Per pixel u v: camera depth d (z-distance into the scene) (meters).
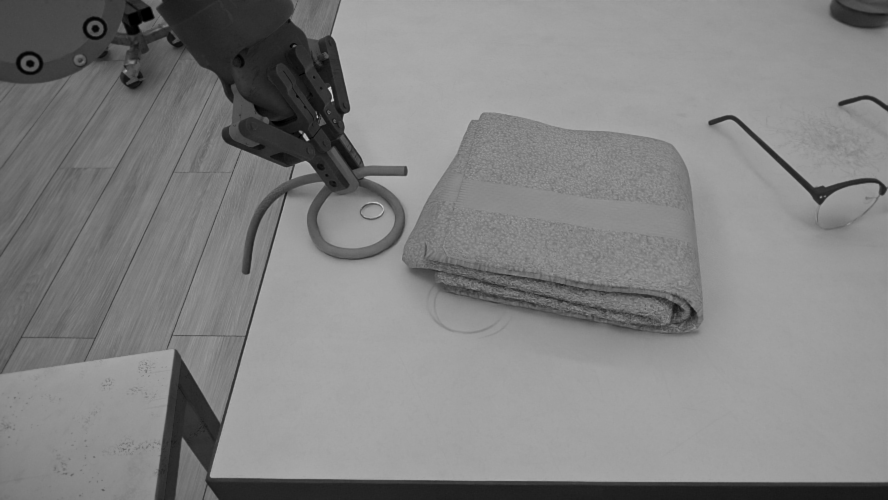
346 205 0.512
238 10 0.383
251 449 0.372
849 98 0.604
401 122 0.586
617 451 0.368
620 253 0.418
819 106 0.596
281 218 0.502
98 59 2.309
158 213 1.752
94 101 2.126
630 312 0.406
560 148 0.493
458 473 0.360
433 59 0.660
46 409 0.520
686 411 0.385
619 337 0.422
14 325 1.498
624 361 0.409
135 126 2.027
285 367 0.409
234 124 0.403
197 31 0.387
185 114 2.068
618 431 0.376
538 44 0.678
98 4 0.272
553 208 0.447
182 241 1.679
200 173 1.865
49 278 1.597
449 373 0.405
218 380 1.391
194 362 1.423
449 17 0.720
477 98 0.611
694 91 0.615
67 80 2.219
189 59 2.299
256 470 0.363
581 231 0.433
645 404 0.388
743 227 0.489
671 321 0.420
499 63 0.653
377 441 0.374
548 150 0.491
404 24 0.711
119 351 1.445
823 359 0.408
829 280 0.452
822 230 0.486
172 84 2.189
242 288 1.567
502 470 0.361
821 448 0.367
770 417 0.381
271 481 0.359
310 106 0.440
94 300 1.547
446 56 0.663
